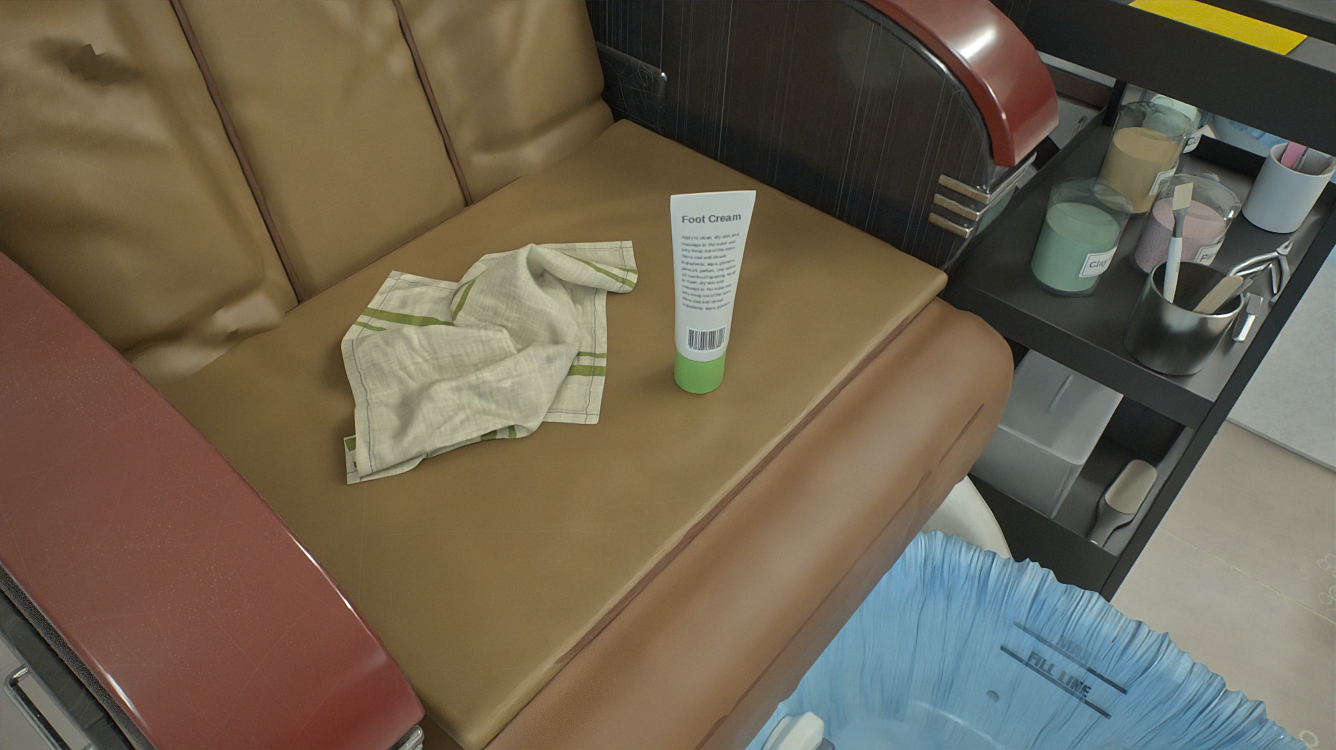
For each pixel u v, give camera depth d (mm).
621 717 591
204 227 731
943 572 956
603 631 626
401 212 904
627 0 988
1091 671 906
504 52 897
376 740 444
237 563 428
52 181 652
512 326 783
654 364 777
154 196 700
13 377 458
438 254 860
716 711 616
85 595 403
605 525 668
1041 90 835
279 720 415
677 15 957
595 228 897
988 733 1022
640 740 587
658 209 924
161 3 717
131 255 699
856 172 920
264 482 680
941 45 797
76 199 661
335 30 817
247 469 687
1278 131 808
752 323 815
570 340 767
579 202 923
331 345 778
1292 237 1224
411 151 897
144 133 687
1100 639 896
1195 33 809
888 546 755
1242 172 1323
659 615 632
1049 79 844
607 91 1067
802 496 701
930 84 823
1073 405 1300
